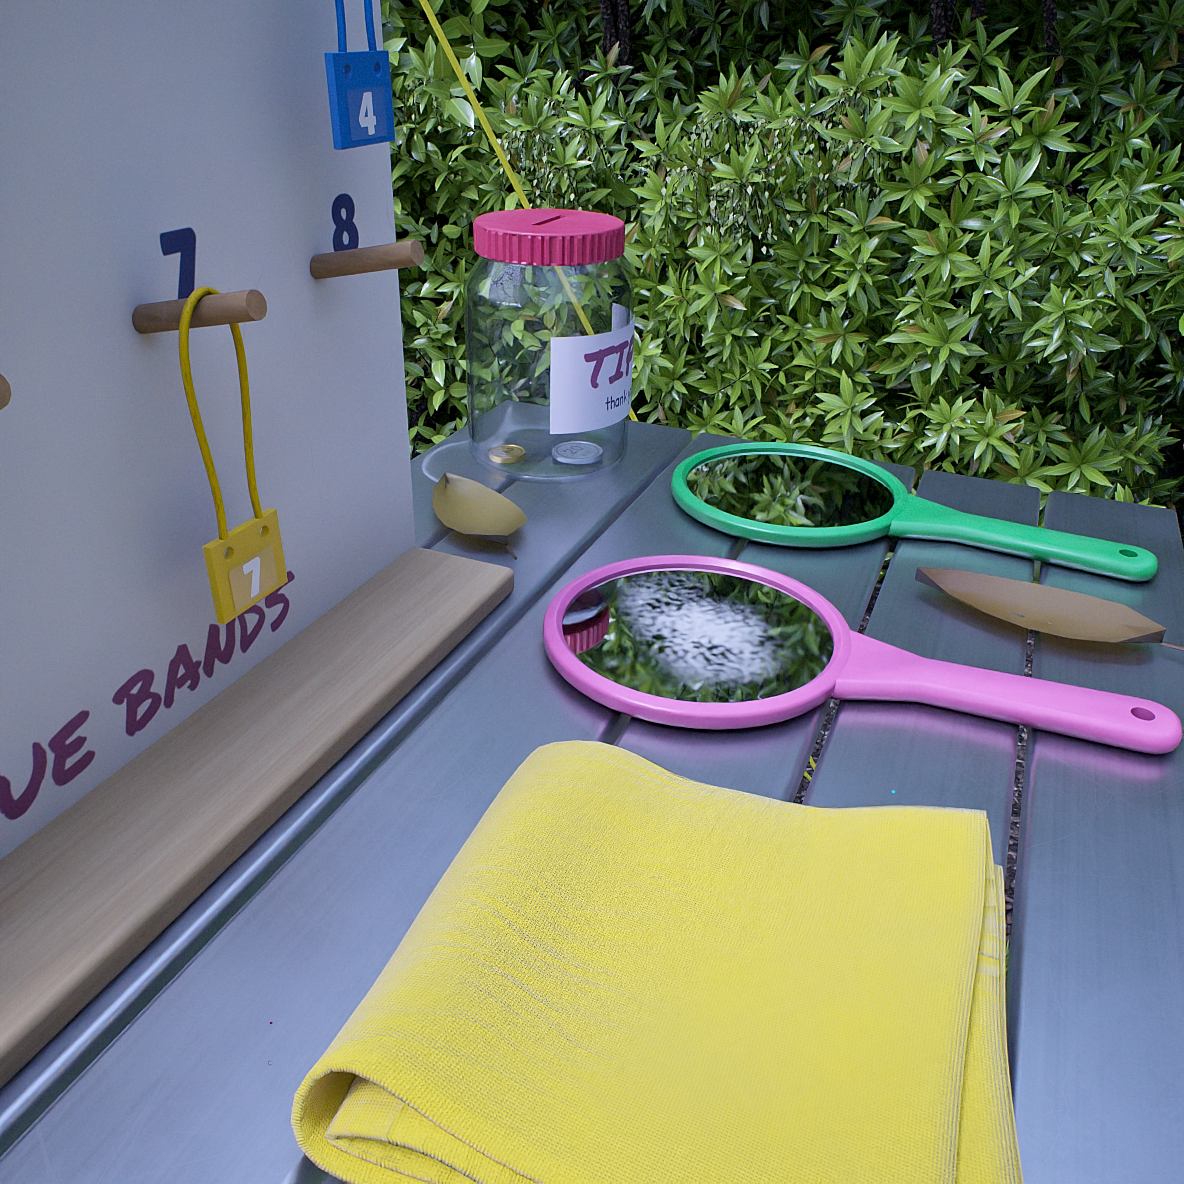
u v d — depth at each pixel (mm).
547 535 489
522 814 289
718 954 258
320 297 353
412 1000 224
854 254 1531
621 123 1874
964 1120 219
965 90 1652
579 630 399
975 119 1395
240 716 337
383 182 372
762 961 256
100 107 256
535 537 486
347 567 405
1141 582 460
